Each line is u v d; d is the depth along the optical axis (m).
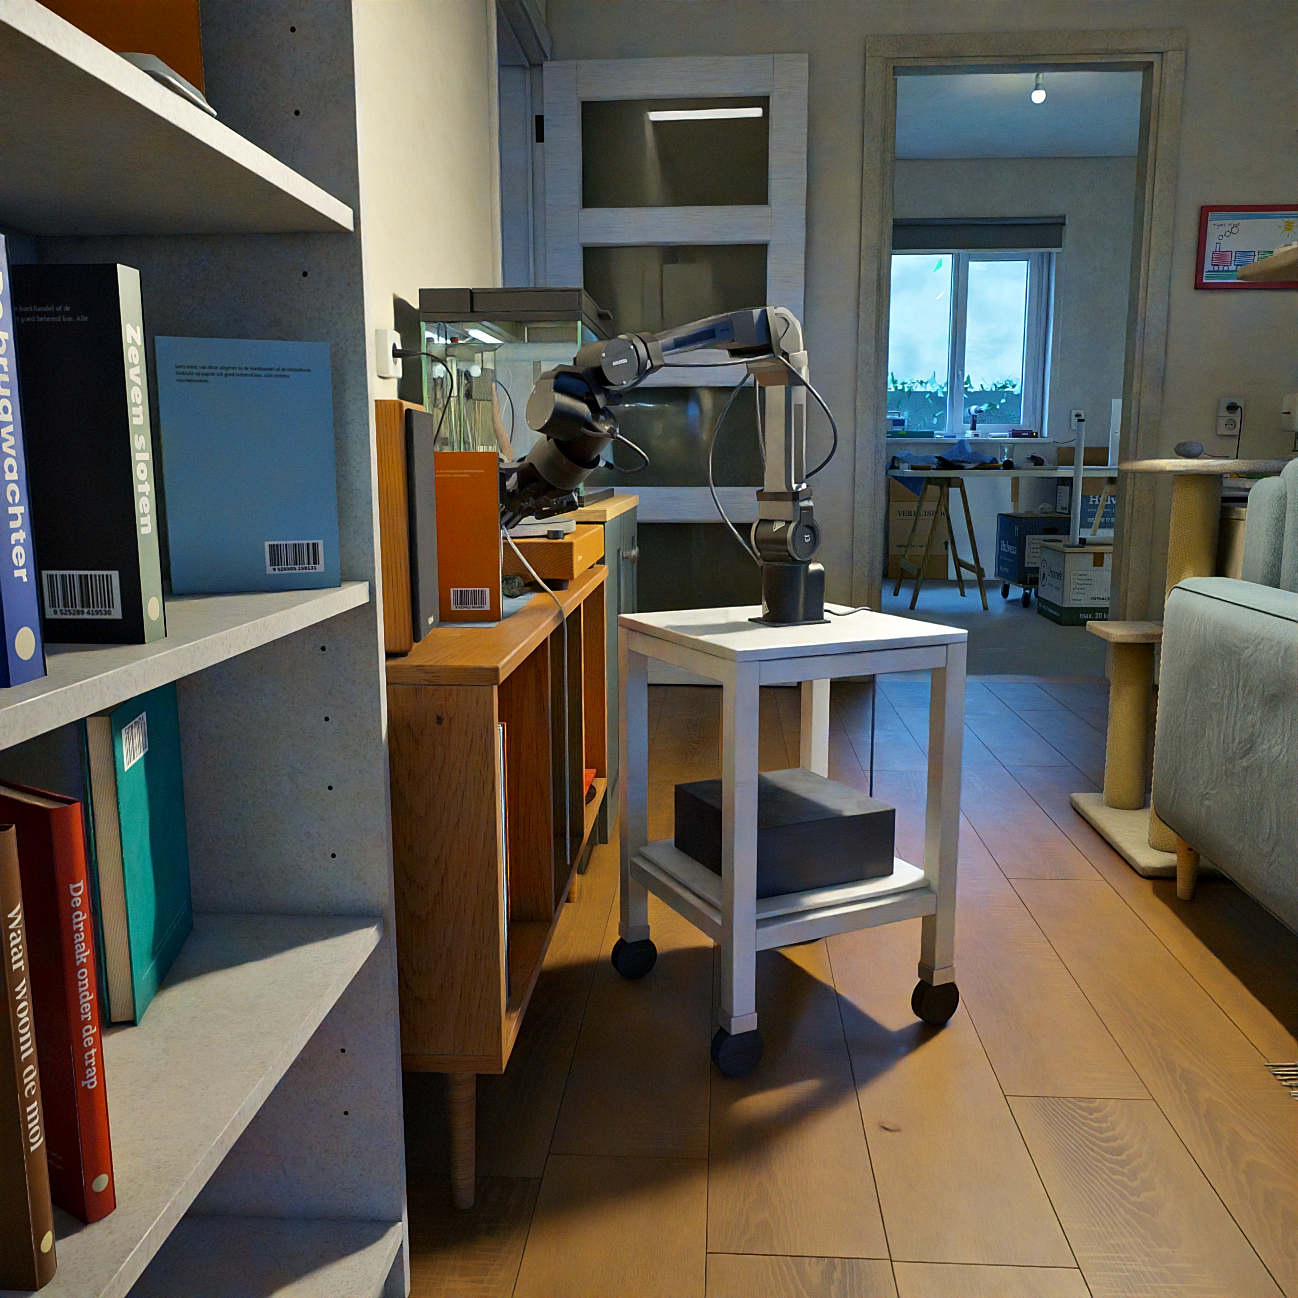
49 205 0.876
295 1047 0.863
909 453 6.637
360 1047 1.108
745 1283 1.176
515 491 1.514
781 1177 1.349
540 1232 1.254
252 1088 0.789
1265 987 1.830
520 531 1.751
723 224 3.954
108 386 0.661
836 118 4.006
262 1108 1.124
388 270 2.168
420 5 2.377
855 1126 1.452
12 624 0.557
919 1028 1.700
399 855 1.156
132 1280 0.626
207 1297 1.033
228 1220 1.137
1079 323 7.684
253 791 1.071
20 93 0.606
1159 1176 1.350
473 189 2.886
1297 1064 1.588
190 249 0.994
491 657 1.164
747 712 1.479
